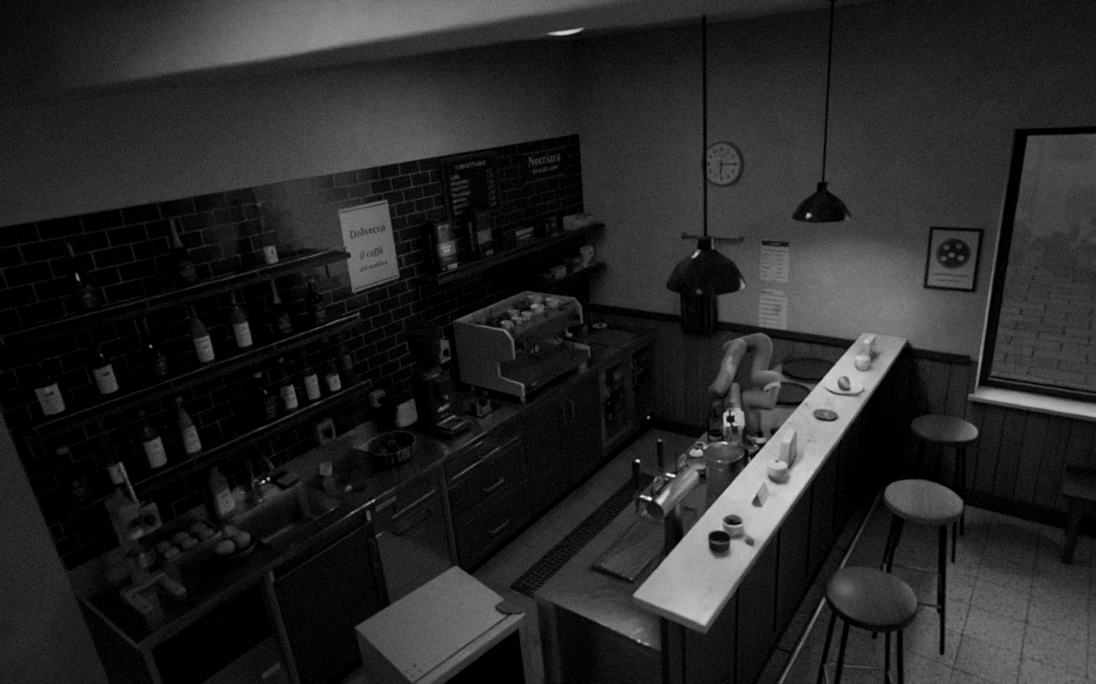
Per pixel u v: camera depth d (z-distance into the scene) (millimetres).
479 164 4455
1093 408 3958
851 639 3490
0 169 2531
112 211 2828
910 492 3308
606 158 5249
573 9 731
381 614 2688
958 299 4117
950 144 3885
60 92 1590
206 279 3177
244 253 3304
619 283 5553
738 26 4362
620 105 5034
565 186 5253
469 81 4316
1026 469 4197
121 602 2801
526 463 4374
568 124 5184
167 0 1173
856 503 4557
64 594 2909
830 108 4197
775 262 4721
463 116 4320
